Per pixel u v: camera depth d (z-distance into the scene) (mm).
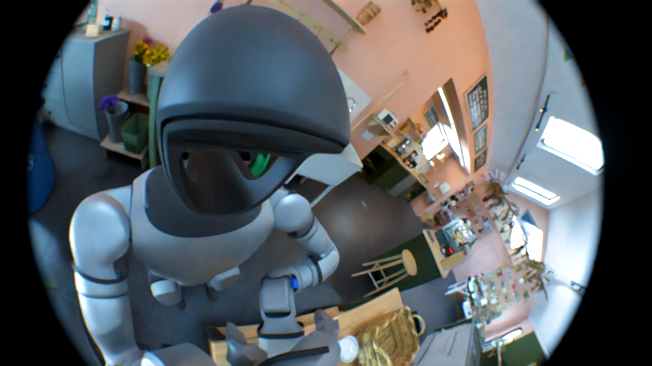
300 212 278
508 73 1003
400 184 3994
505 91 1295
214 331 461
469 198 5149
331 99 64
